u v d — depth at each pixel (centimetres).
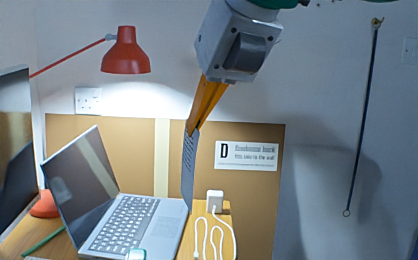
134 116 113.9
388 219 126.2
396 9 105.6
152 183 117.5
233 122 114.6
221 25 37.5
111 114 113.6
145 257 70.2
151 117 114.1
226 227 94.3
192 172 51.2
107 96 112.0
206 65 40.2
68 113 113.2
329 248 128.9
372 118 115.3
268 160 116.9
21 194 70.3
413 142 117.9
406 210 125.4
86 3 104.0
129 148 115.3
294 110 114.2
